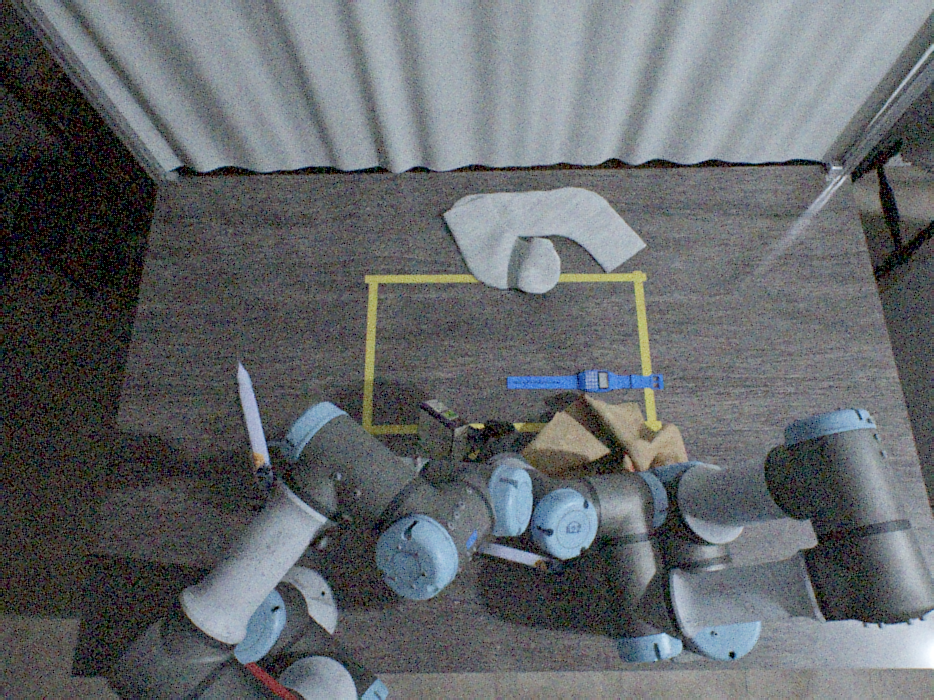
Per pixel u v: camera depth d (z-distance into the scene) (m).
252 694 0.501
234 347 1.040
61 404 1.829
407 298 1.065
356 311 1.058
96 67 0.930
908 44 0.900
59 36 0.849
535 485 0.642
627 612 0.625
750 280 1.068
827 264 1.075
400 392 1.011
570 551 0.608
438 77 0.945
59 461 1.774
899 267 1.937
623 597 0.630
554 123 1.047
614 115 1.034
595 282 1.070
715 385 1.008
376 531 0.516
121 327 1.905
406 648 0.888
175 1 0.815
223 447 0.986
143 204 1.430
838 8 0.843
